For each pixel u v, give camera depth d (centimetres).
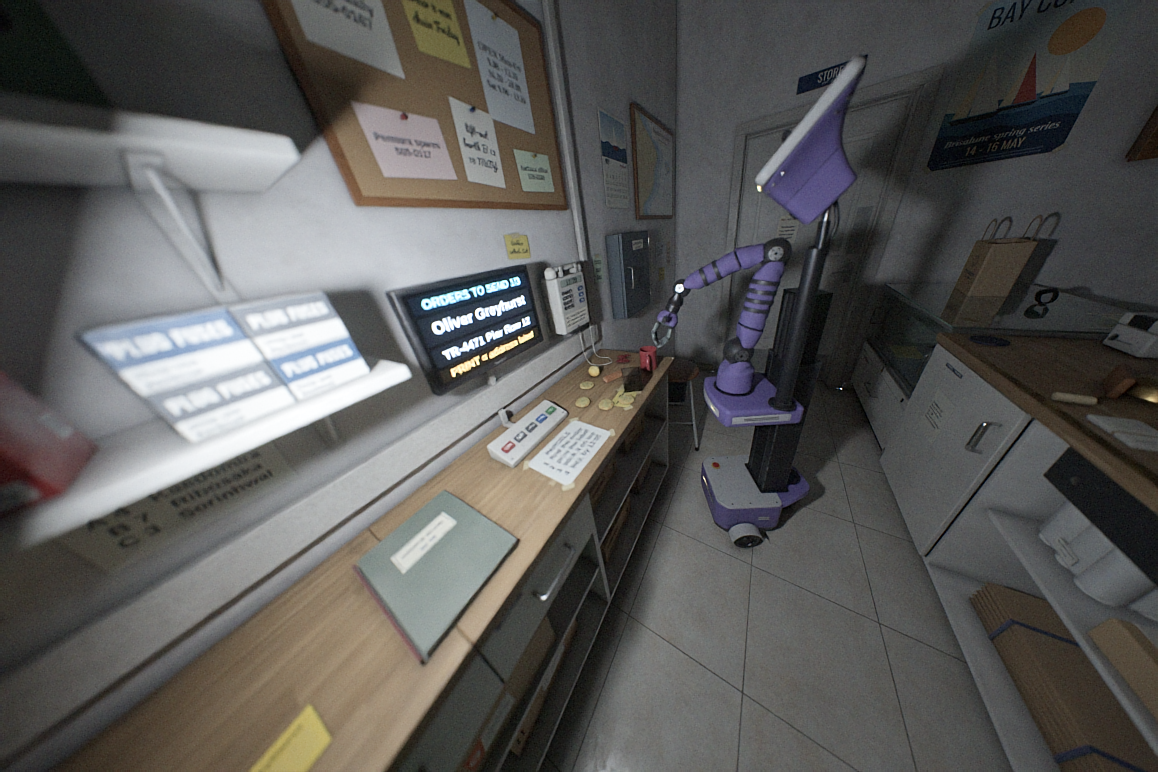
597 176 133.2
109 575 40.3
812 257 75.1
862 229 195.7
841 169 62.5
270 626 50.3
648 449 133.1
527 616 59.6
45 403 35.1
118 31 35.8
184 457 30.9
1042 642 78.2
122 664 40.6
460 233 78.6
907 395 144.2
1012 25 131.6
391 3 57.7
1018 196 151.7
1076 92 131.0
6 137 23.5
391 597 50.4
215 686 43.6
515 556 56.4
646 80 163.2
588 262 136.5
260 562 51.4
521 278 86.7
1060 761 67.7
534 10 89.8
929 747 78.9
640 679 97.6
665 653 102.8
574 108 112.6
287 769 35.2
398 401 70.6
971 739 79.2
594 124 125.6
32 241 33.2
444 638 45.4
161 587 42.6
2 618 34.6
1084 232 146.3
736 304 261.5
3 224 31.9
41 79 23.2
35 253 33.5
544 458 81.3
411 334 61.5
